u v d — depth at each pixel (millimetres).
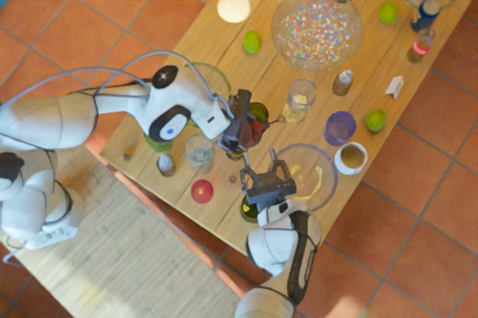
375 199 2652
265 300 1293
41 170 1608
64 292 1931
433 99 2756
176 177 1883
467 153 2704
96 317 1916
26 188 1609
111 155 1895
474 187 2671
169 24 2815
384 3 1973
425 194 2661
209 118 1510
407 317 2546
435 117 2738
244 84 1953
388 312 2549
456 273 2588
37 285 2550
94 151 2679
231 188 1879
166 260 1958
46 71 2756
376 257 2598
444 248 2611
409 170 2683
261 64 1968
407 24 2007
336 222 2628
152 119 1455
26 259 1951
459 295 2569
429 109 2745
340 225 2625
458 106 2751
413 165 2688
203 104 1491
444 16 2015
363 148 1842
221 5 2008
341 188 1884
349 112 1938
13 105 1290
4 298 2540
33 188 1614
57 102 1333
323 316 2541
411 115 2738
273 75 1961
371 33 1998
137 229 1978
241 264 2582
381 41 1992
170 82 1416
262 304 1285
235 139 1535
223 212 1862
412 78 1966
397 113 1940
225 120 1492
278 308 1290
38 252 1957
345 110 1939
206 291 1939
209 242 2600
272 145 1911
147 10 2829
